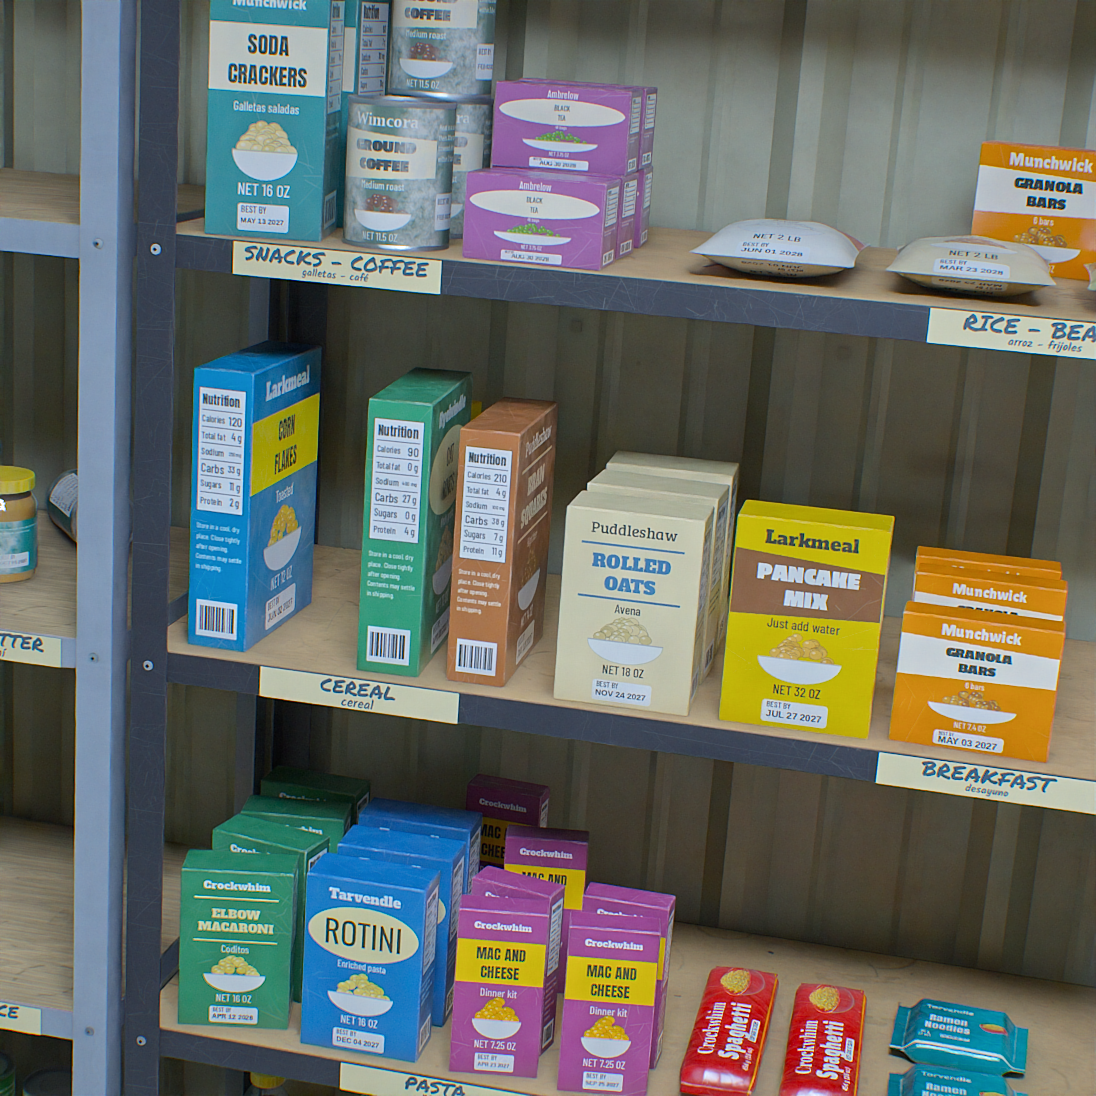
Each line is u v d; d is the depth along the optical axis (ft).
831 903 8.049
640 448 7.783
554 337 7.746
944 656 6.176
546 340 7.729
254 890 6.898
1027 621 6.158
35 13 7.810
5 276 8.175
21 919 7.714
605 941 6.617
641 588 6.297
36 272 8.068
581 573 6.326
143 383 6.427
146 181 6.267
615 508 6.288
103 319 6.405
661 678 6.354
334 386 7.995
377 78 6.819
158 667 6.651
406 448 6.373
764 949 7.892
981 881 7.820
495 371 7.791
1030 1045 7.286
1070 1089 7.000
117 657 6.729
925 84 7.240
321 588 7.455
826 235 6.156
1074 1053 7.250
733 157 7.448
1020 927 7.870
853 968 7.785
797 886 8.063
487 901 6.749
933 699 6.215
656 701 6.375
